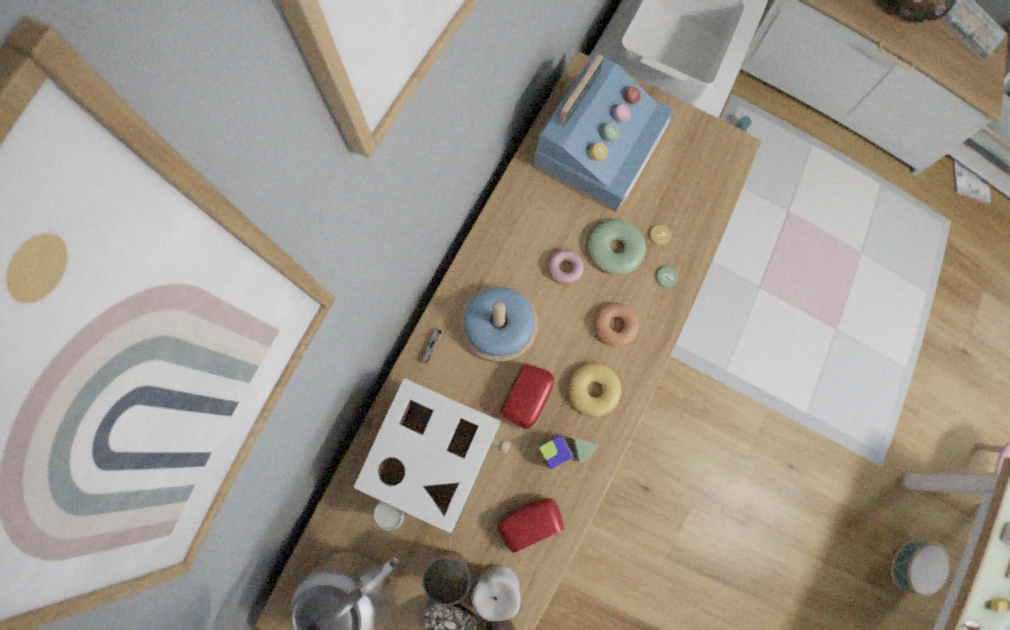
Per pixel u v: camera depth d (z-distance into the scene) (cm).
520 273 99.7
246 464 61.2
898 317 176.4
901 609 155.8
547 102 107.1
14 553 26.9
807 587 158.2
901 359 173.3
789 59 175.5
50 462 27.9
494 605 81.6
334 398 81.3
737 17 119.0
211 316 39.1
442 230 93.0
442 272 107.0
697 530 162.3
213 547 61.8
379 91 46.6
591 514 91.1
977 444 167.6
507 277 99.5
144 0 22.6
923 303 177.6
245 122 34.9
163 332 34.3
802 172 187.3
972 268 181.7
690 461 166.8
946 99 150.9
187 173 29.1
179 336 36.3
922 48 146.4
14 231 20.2
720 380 172.1
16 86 16.8
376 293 77.1
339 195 53.0
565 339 97.3
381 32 41.8
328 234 54.8
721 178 104.2
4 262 20.3
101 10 20.6
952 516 162.3
